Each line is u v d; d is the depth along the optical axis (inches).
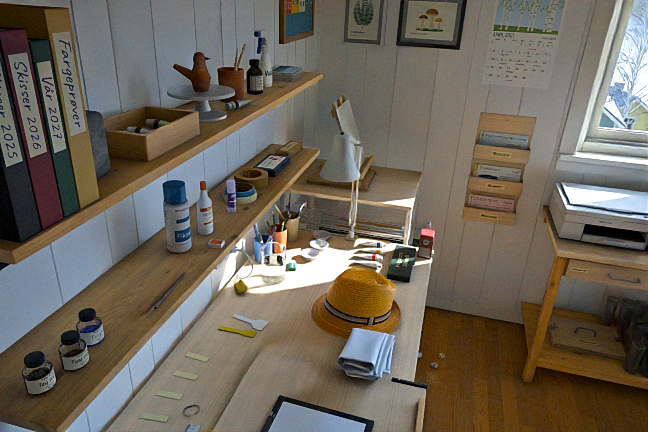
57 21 24.89
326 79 102.06
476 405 89.76
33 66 23.97
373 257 76.96
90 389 31.77
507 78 92.68
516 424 86.26
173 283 42.98
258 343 58.81
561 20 86.82
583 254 82.11
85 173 28.39
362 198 83.57
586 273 83.67
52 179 26.08
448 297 114.71
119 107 42.86
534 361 93.28
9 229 24.55
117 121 39.81
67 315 38.44
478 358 101.12
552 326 98.93
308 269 74.28
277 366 54.51
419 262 77.52
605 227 87.11
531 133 95.47
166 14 47.54
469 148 99.94
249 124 70.95
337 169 64.21
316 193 84.78
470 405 89.70
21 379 32.32
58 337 36.11
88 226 41.28
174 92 45.92
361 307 60.83
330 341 59.67
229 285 69.58
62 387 31.83
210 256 47.35
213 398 50.90
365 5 93.83
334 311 61.78
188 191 56.69
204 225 50.61
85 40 37.90
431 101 98.26
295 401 49.70
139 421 47.95
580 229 84.91
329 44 99.11
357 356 52.36
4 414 29.79
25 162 24.25
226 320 62.49
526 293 109.17
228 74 52.54
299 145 77.34
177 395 50.99
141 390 51.50
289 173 68.45
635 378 89.25
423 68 96.19
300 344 58.95
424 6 91.22
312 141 105.13
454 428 84.90
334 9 96.23
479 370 97.97
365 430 46.85
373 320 61.58
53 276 38.29
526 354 102.86
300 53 88.60
